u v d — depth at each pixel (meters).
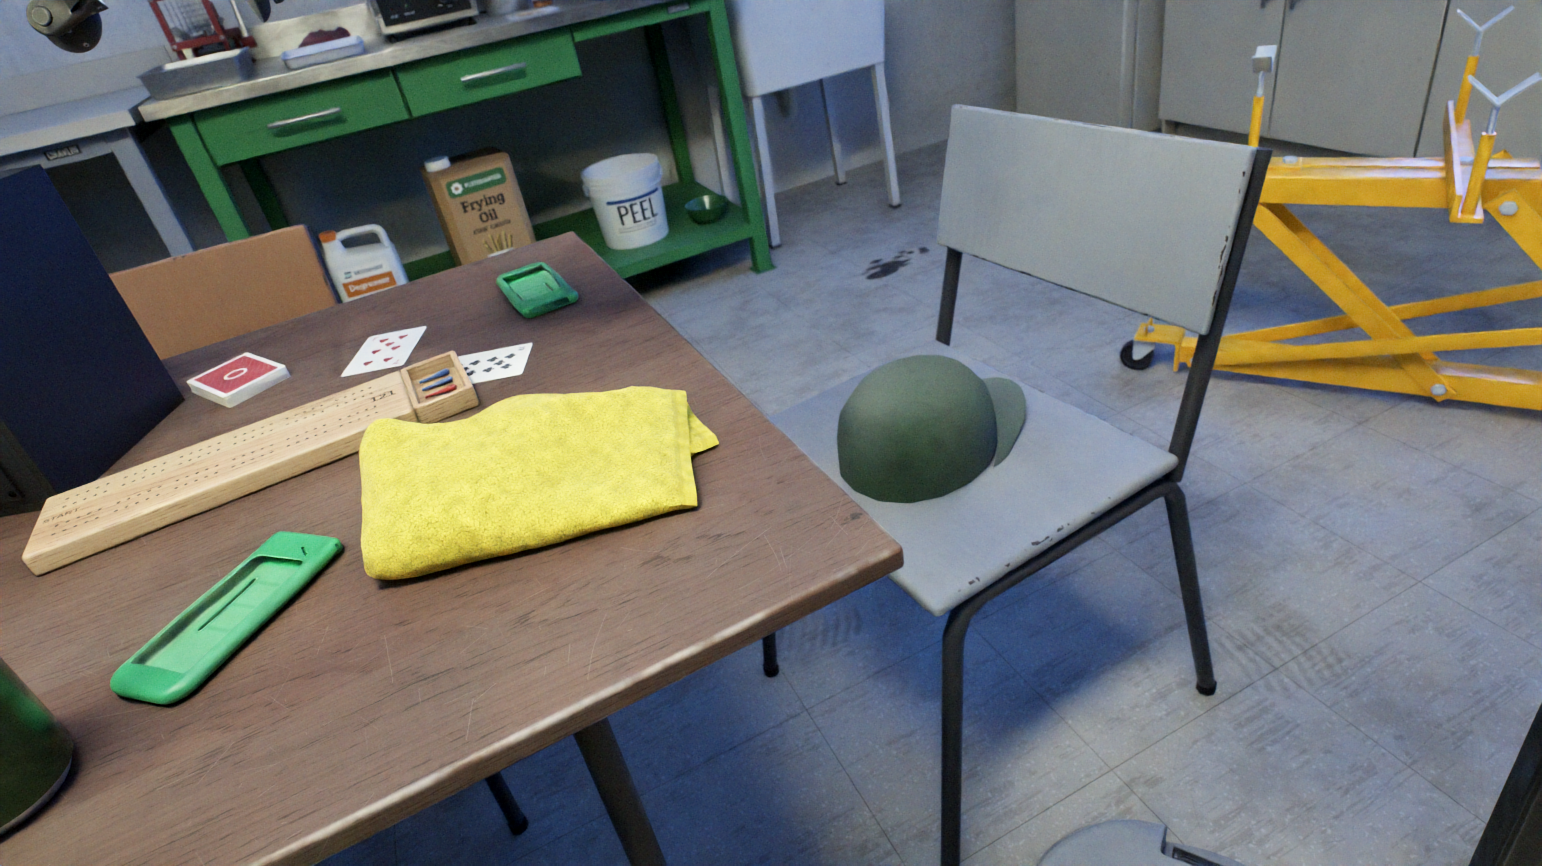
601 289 0.902
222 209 2.083
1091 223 0.956
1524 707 1.093
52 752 0.427
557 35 2.240
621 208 2.622
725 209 2.771
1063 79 3.339
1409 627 1.223
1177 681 1.212
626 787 0.605
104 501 0.647
